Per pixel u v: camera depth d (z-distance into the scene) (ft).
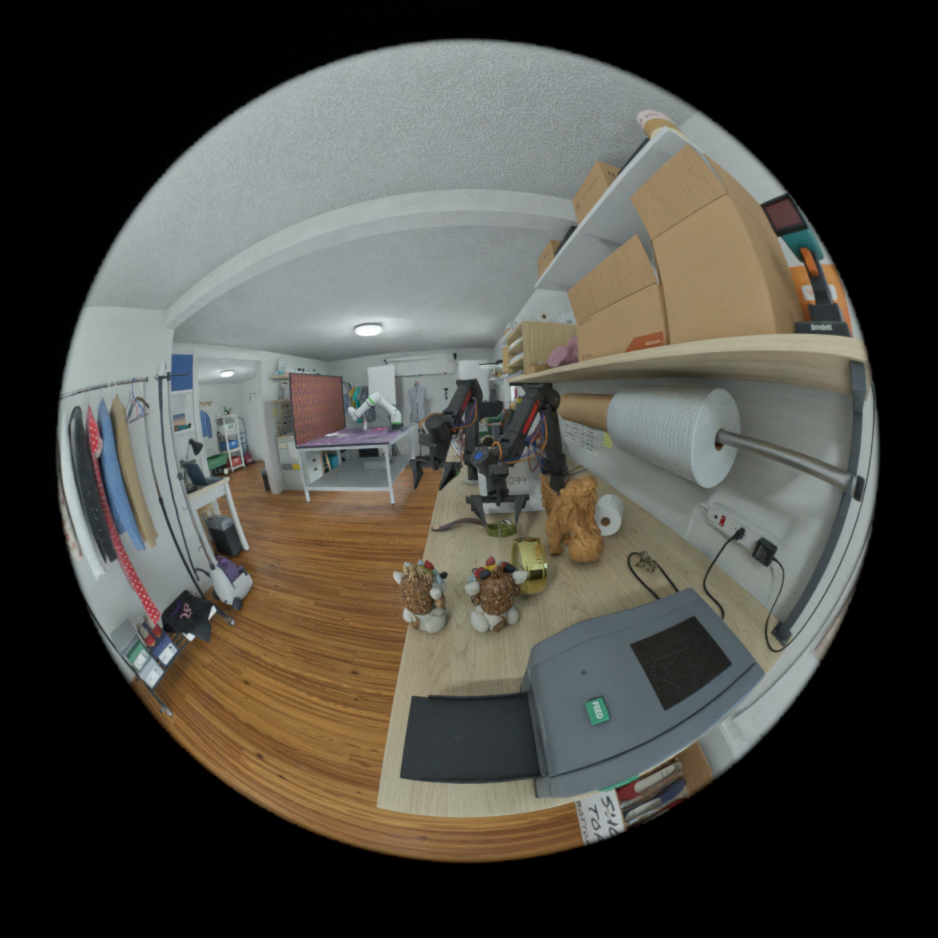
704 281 0.588
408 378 16.294
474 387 3.266
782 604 0.456
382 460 12.132
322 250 3.175
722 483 1.391
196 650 1.702
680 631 0.503
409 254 4.023
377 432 11.678
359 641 3.538
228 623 2.776
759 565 0.833
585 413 2.601
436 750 0.430
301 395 9.430
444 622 1.257
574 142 1.050
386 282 5.235
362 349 13.385
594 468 3.937
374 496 10.529
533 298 6.437
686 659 0.385
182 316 2.389
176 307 2.152
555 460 2.950
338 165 1.297
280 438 10.388
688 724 0.165
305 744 1.186
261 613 3.546
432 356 15.509
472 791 0.292
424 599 1.148
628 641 0.553
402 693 0.803
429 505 9.640
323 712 1.898
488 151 1.428
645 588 1.335
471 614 1.300
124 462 1.067
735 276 0.405
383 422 16.920
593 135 0.841
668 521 2.103
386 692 2.562
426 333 11.238
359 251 3.564
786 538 0.623
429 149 1.361
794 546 0.525
